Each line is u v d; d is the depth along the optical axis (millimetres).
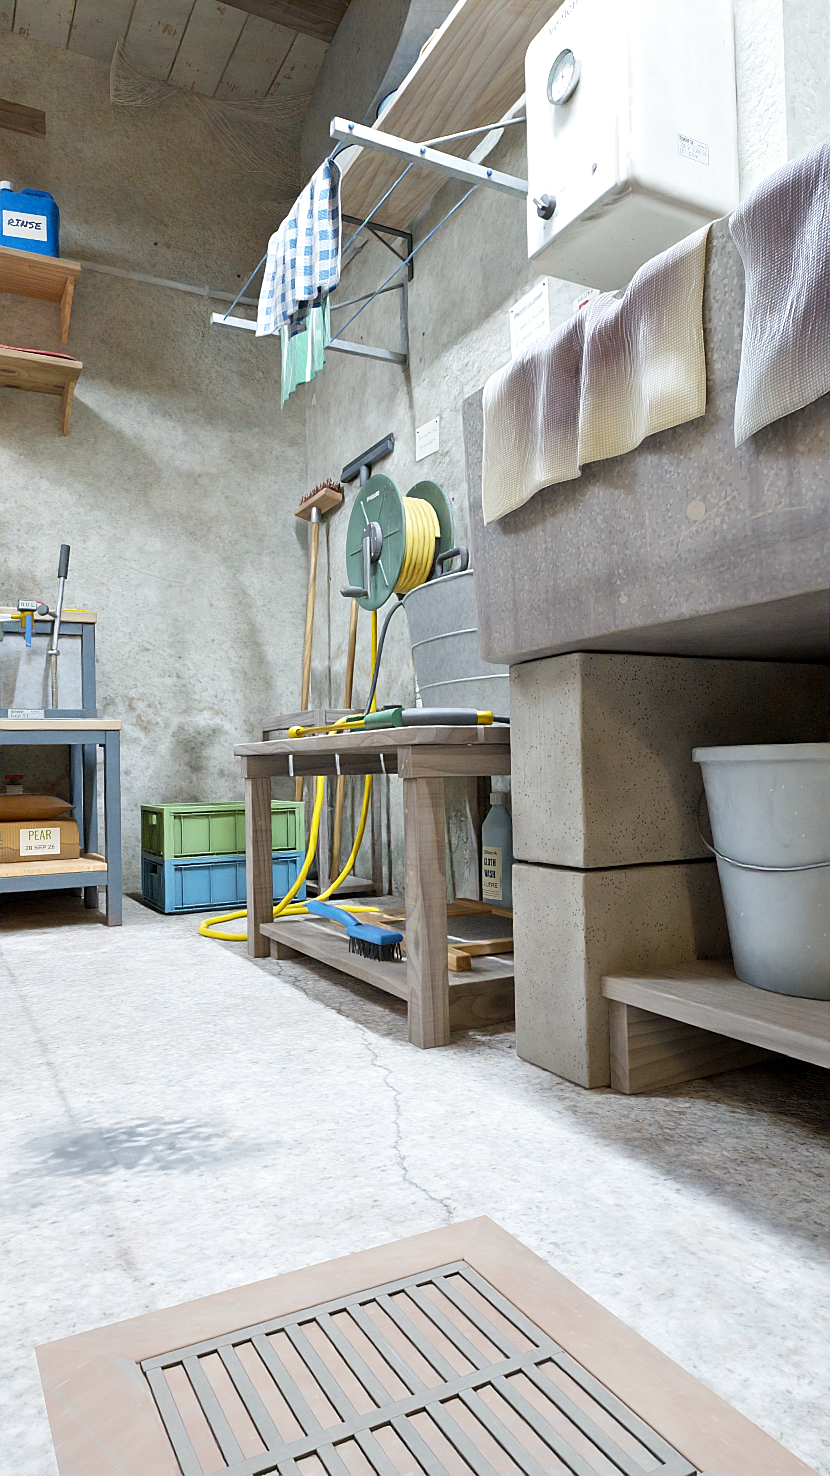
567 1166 879
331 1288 674
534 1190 831
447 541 2369
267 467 3274
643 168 1443
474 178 1823
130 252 3071
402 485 2682
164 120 3139
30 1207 819
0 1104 1078
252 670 3225
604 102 1479
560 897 1117
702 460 838
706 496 836
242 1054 1247
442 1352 603
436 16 2246
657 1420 532
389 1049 1255
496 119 2156
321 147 2719
